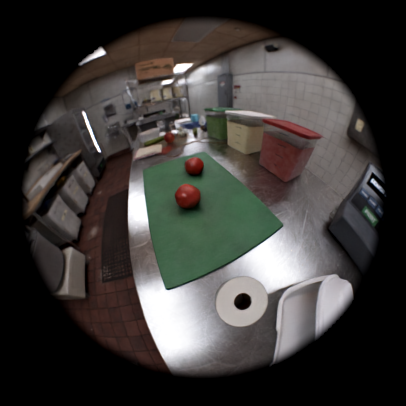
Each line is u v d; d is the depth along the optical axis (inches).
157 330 4.69
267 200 12.66
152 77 37.60
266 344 3.37
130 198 14.32
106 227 51.35
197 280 7.60
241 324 3.91
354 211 6.51
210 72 98.44
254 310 4.39
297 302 5.05
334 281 3.24
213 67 89.27
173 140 27.80
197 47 53.13
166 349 3.61
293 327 3.70
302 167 14.19
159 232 10.15
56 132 39.60
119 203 64.03
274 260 8.01
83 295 21.74
